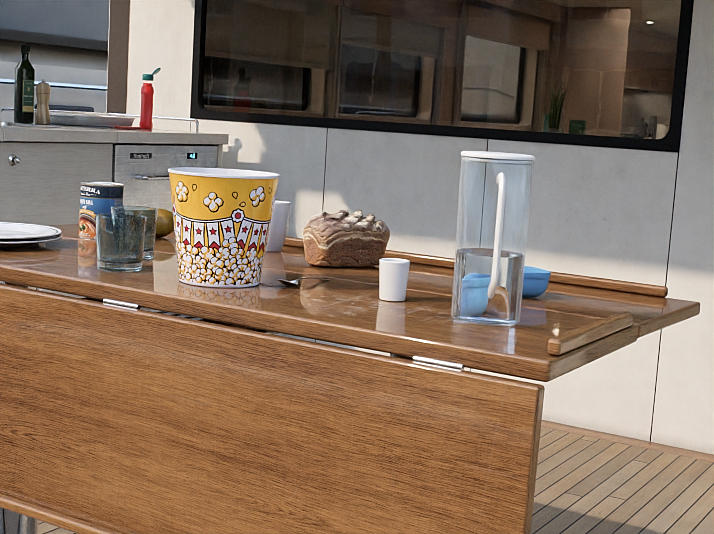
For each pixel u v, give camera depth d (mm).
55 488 1776
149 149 3977
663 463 3437
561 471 3295
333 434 1499
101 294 1744
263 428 1559
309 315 1573
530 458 1355
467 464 1398
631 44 9526
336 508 1502
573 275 2086
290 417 1534
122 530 1706
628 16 8267
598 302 1877
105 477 1719
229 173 1890
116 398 1699
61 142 3642
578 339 1445
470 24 7266
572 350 1442
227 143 4325
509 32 7799
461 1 7258
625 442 3644
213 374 1600
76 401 1743
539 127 8634
